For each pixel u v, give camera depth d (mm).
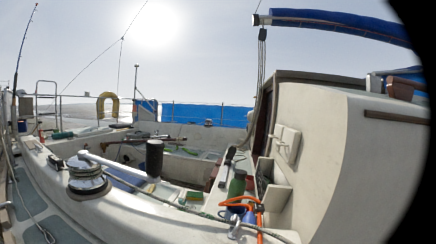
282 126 488
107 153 1723
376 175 123
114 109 2487
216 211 558
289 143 388
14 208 347
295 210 264
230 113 2254
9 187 461
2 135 485
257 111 1004
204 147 2017
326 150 215
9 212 315
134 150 1901
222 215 528
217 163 1215
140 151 1861
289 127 458
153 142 262
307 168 277
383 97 170
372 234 93
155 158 261
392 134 115
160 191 899
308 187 246
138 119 2531
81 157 365
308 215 202
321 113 251
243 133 1844
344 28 578
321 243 143
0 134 477
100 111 2191
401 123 105
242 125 2215
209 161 1509
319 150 242
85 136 1558
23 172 633
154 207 341
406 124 98
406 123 98
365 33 499
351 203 138
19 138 817
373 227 98
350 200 140
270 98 1073
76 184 340
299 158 336
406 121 96
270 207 352
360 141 148
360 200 130
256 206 310
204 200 806
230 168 1054
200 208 726
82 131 1633
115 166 316
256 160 1118
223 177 874
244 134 1838
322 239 145
